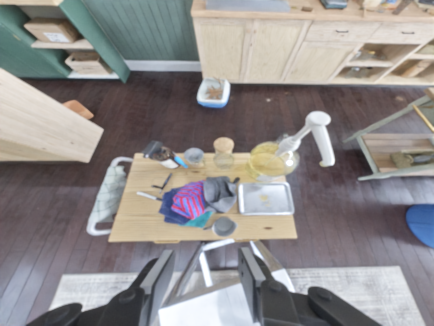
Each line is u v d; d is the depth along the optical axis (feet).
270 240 4.061
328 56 5.428
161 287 0.234
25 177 4.693
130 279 3.591
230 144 1.421
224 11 4.071
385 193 4.751
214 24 4.396
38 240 3.924
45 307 3.339
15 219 4.139
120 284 3.544
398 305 3.497
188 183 1.960
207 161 2.143
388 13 4.285
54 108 3.996
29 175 4.726
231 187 1.865
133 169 2.058
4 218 4.143
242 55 5.338
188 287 3.551
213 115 6.076
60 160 4.615
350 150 5.466
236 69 5.922
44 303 3.369
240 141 5.525
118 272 3.659
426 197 4.725
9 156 4.213
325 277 3.705
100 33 5.487
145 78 7.027
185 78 7.101
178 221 1.583
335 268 3.802
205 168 2.092
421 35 4.747
